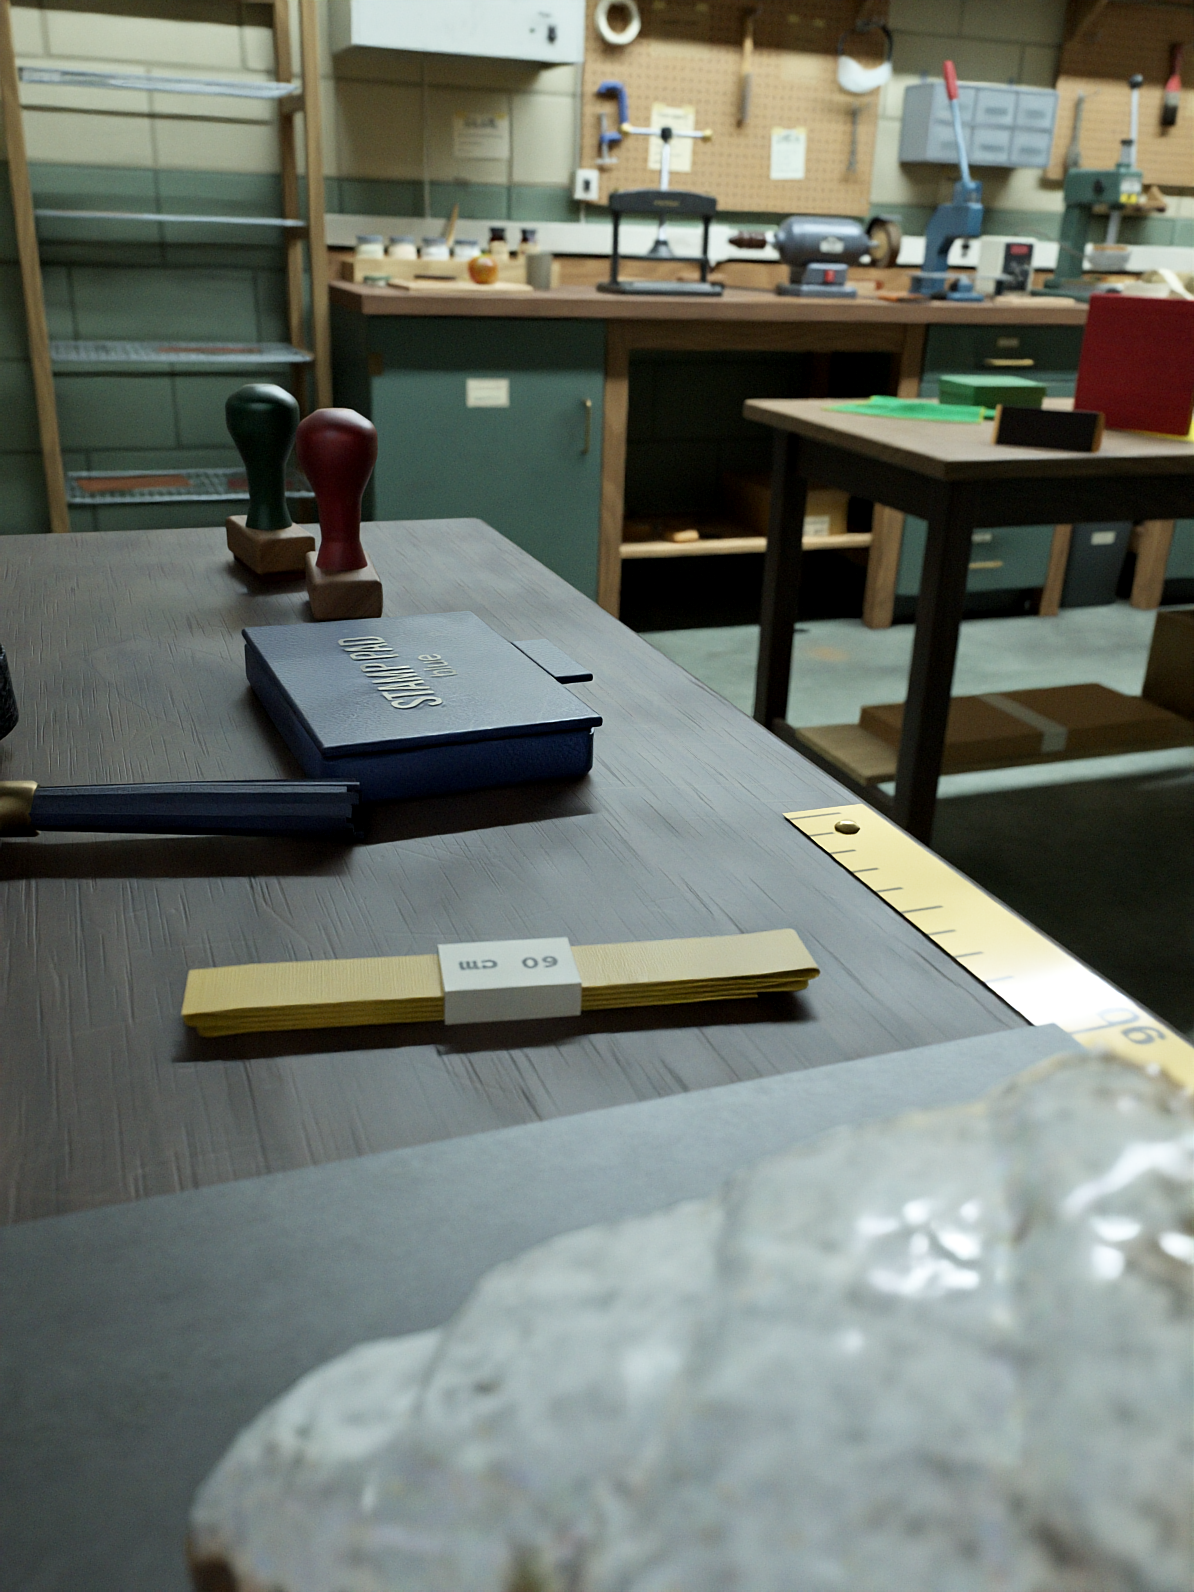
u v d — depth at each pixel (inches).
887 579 152.87
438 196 142.85
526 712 13.56
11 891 11.06
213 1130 8.31
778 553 99.07
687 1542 3.54
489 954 9.88
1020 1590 3.18
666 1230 4.75
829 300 137.60
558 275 143.00
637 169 148.06
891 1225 4.19
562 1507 3.82
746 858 12.16
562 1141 8.14
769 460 167.57
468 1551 3.87
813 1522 3.44
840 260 141.62
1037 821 105.80
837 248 140.41
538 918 10.98
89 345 132.72
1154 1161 4.04
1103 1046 5.29
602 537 138.89
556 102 143.53
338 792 11.95
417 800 13.08
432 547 22.99
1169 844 102.71
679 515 160.79
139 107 130.45
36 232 131.26
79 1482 5.85
